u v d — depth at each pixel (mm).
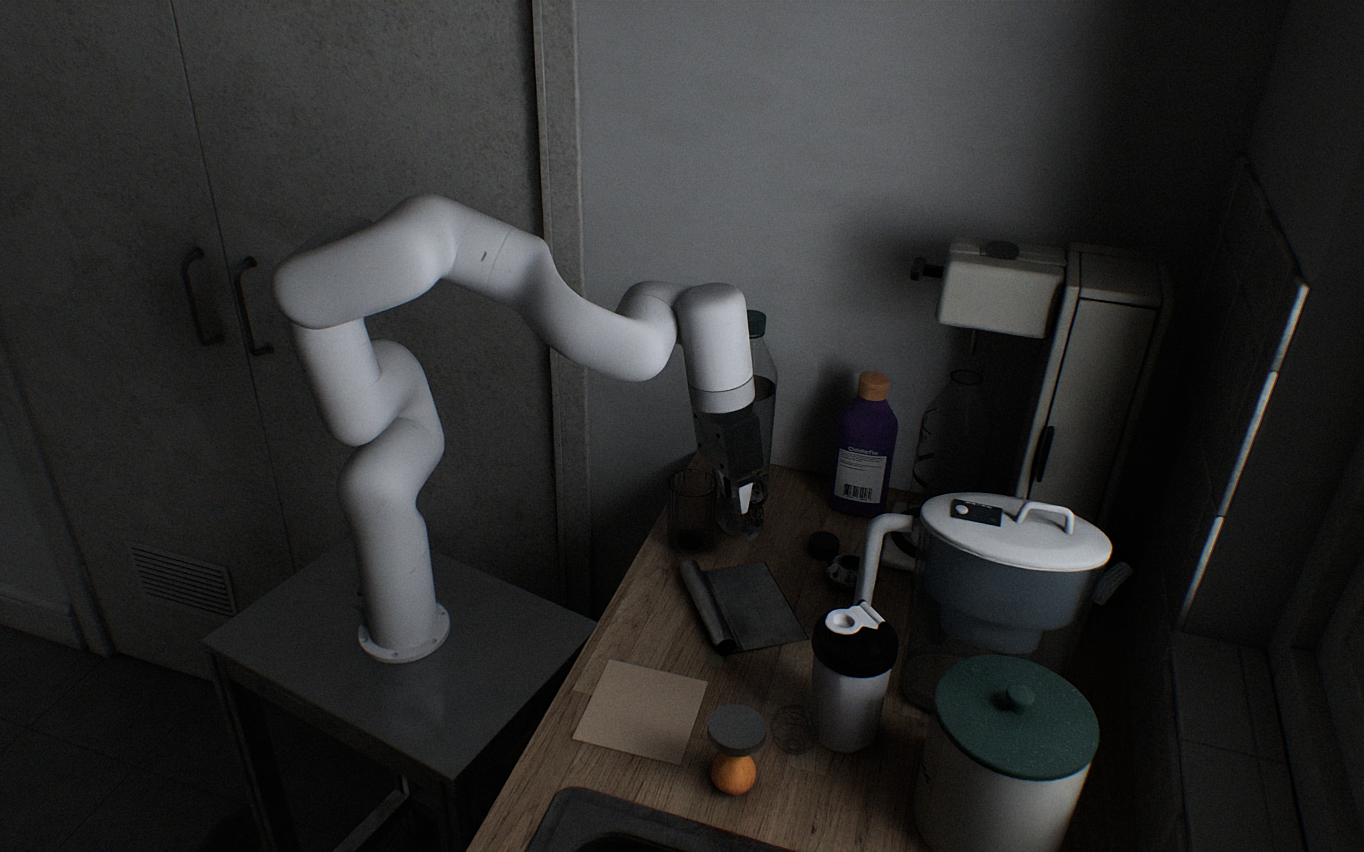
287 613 1488
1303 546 933
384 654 1408
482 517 1819
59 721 2254
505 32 1358
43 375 2011
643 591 1302
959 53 1193
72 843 1993
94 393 1988
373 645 1422
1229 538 952
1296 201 911
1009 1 1150
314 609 1496
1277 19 1076
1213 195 1181
